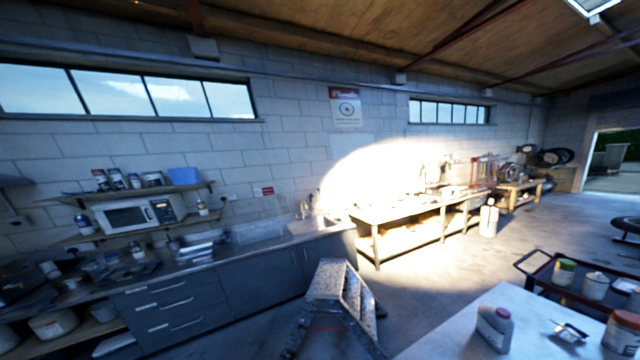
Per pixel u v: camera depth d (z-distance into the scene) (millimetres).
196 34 1408
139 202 1301
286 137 1976
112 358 1282
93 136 1361
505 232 2882
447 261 2249
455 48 2165
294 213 2173
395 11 1558
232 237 1781
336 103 2141
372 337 1112
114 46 1319
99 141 1379
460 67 2562
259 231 1881
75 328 1221
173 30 1435
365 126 2388
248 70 1663
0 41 1102
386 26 1705
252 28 1429
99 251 1502
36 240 1339
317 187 2259
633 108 3771
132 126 1441
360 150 2424
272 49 1755
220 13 1327
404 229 2622
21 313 971
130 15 1303
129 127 1435
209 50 1478
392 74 2362
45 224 1343
